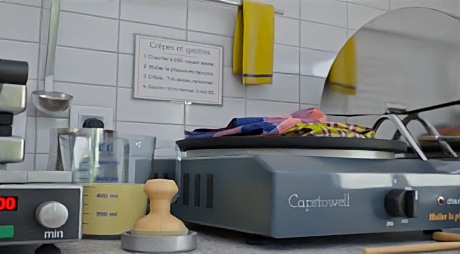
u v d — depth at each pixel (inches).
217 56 48.51
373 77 42.96
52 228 21.70
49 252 22.68
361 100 43.90
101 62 43.51
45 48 41.46
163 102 45.86
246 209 26.55
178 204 32.73
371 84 43.09
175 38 46.84
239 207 27.08
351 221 26.97
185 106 46.83
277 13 50.20
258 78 48.05
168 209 25.54
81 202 22.42
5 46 40.07
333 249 26.08
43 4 41.62
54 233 21.72
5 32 40.14
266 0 51.78
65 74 42.05
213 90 48.06
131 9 45.07
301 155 29.91
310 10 54.30
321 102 47.98
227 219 27.96
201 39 48.07
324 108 47.60
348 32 56.55
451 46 37.10
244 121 33.29
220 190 28.72
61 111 39.22
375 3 58.74
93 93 43.01
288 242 28.50
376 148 30.51
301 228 25.47
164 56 46.00
